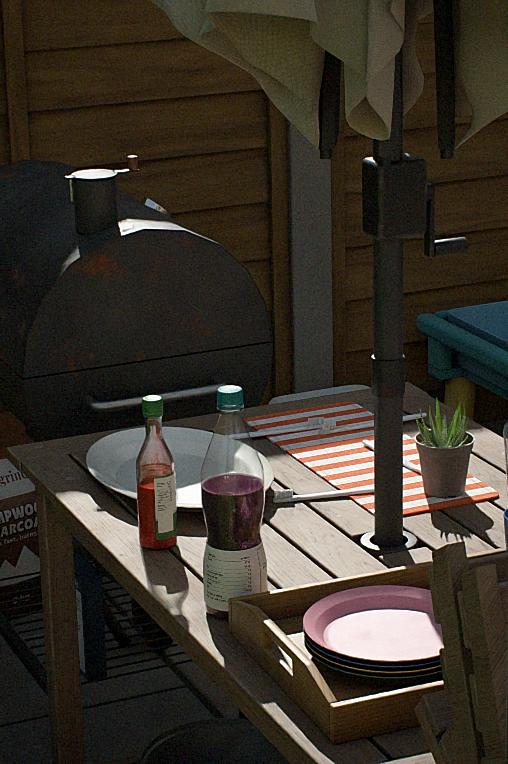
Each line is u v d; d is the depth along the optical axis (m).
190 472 2.879
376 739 2.102
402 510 2.609
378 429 2.565
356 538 2.651
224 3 2.113
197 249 3.138
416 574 2.431
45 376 3.092
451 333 4.435
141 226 3.106
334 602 2.324
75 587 3.032
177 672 3.891
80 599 3.319
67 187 3.405
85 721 3.693
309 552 2.596
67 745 3.101
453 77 2.468
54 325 3.074
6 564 4.084
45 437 3.119
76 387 3.118
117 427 3.166
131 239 3.087
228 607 2.354
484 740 1.802
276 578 2.517
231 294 3.184
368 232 2.490
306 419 3.099
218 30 2.337
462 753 1.847
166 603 2.450
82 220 3.124
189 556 2.592
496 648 1.774
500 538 2.625
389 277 2.496
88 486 2.848
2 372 3.188
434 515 2.709
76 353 3.102
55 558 3.003
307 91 2.345
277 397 4.430
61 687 3.069
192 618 2.406
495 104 2.353
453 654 1.835
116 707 3.745
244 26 2.340
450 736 1.977
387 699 2.100
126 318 3.120
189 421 3.113
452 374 4.538
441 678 2.215
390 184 2.449
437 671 2.195
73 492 2.826
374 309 2.522
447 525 2.673
